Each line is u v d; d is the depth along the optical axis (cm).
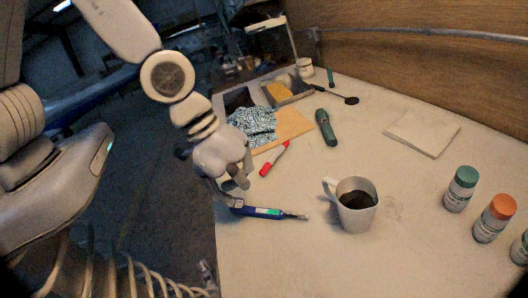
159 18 1136.5
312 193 38.4
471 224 18.7
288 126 65.5
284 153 53.8
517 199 16.3
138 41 19.6
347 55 84.7
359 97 69.0
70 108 407.6
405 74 56.6
